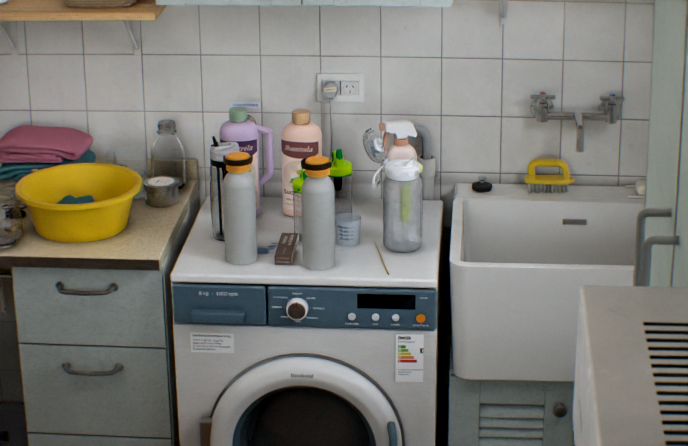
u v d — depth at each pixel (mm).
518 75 4132
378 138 3824
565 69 4116
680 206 1796
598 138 4173
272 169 4075
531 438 3934
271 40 4156
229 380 3867
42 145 4092
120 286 3848
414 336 3784
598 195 4132
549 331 3769
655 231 2051
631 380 1289
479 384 3882
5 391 4591
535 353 3795
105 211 3851
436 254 3866
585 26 4071
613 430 1213
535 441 3932
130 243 3871
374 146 3821
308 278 3752
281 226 4043
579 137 3939
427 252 3878
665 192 1947
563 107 4152
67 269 3845
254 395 3826
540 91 4142
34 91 4260
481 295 3748
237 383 3836
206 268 3805
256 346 3829
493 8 4076
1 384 4584
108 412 3974
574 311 3744
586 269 3699
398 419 3874
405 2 3783
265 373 3807
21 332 3916
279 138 4249
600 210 4095
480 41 4109
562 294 3729
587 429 1307
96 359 3924
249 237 3801
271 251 3895
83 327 3896
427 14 4096
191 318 3782
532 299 3741
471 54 4124
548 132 4180
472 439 3936
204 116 4245
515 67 4126
